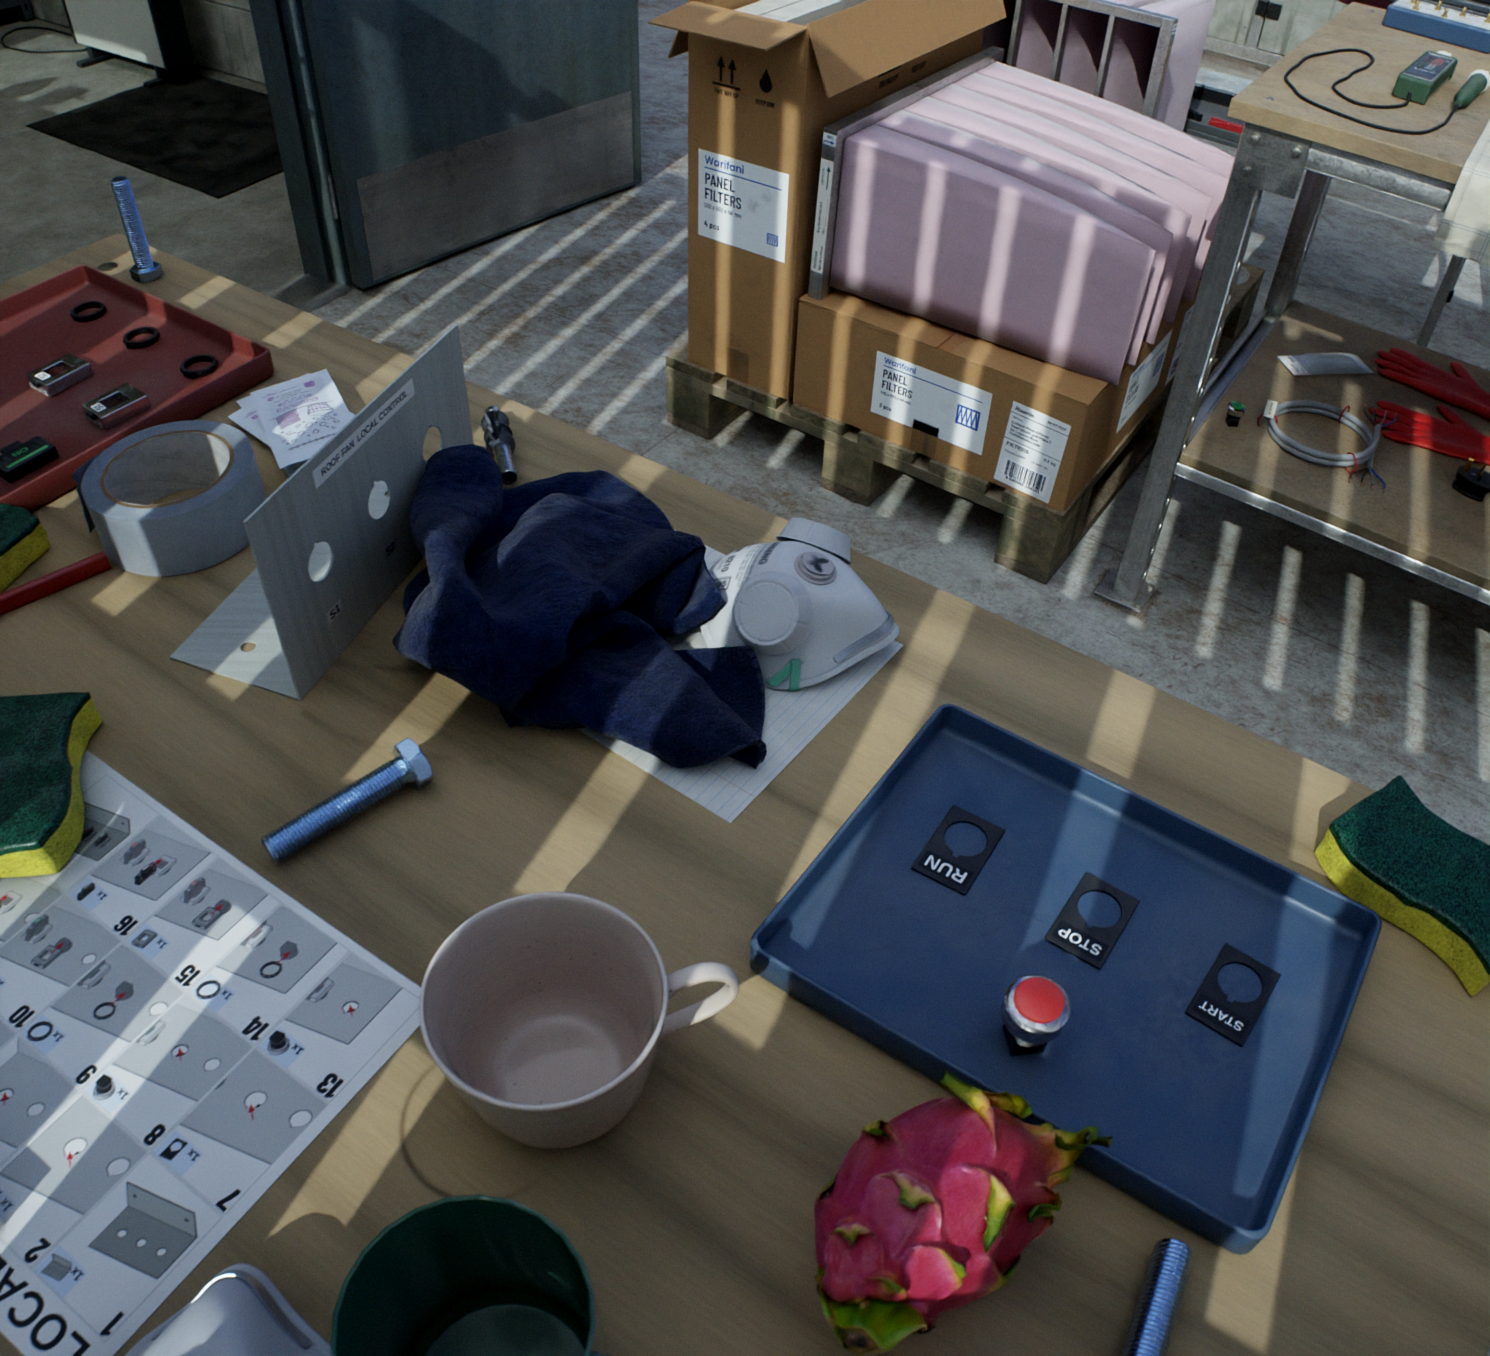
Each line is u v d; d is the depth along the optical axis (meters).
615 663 0.658
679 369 2.211
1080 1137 0.447
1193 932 0.573
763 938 0.551
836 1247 0.401
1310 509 1.709
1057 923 0.573
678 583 0.687
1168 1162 0.490
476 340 2.515
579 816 0.615
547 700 0.634
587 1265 0.455
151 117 3.438
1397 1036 0.539
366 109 2.412
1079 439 1.826
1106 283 1.730
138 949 0.544
